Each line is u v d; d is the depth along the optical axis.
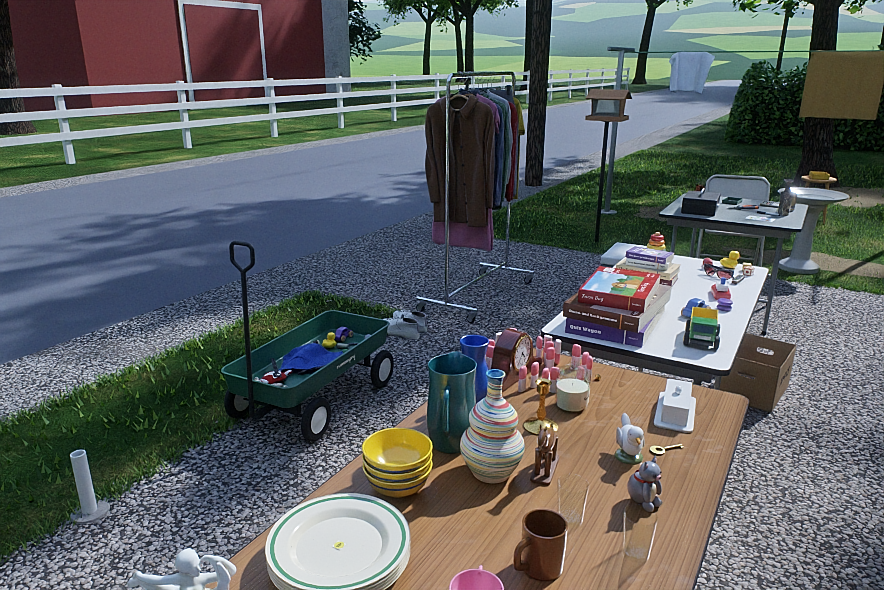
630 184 8.966
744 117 13.506
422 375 3.596
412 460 1.442
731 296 2.609
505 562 1.226
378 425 3.103
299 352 3.227
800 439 2.991
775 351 3.469
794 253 5.380
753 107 13.418
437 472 1.493
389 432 1.468
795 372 3.633
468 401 1.527
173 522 2.451
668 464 1.523
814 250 5.970
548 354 1.955
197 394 3.390
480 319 4.374
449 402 1.513
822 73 6.339
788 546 2.332
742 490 2.636
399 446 1.470
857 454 2.877
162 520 2.461
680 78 6.658
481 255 5.809
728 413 1.744
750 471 2.757
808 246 5.317
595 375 1.925
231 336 4.102
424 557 1.238
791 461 2.826
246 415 3.174
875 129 12.359
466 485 1.448
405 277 5.215
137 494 2.609
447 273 4.292
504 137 4.189
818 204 5.115
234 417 3.118
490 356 1.973
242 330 4.193
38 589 2.140
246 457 2.852
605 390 1.865
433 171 4.247
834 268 5.449
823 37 8.516
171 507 2.533
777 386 3.182
